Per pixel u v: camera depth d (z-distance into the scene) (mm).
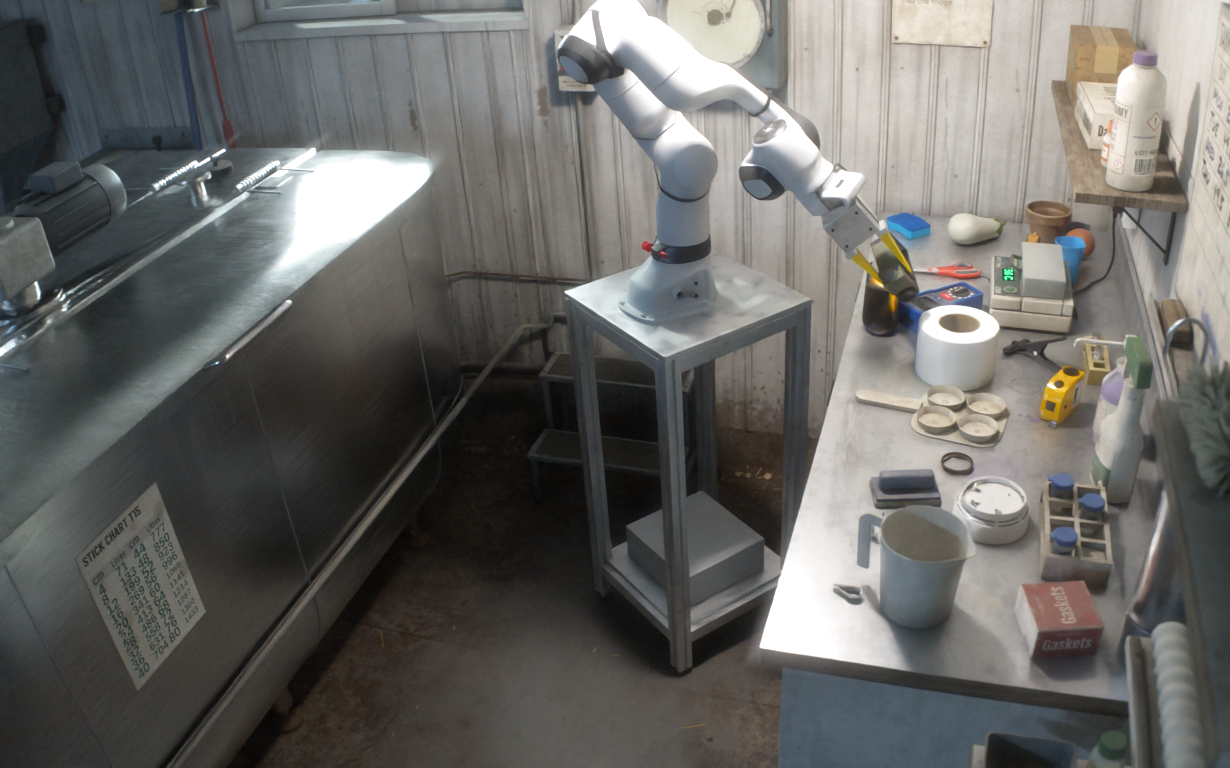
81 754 1554
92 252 2237
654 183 2886
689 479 3263
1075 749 1190
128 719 1657
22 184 3472
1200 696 659
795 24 2525
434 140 3038
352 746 2439
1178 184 1716
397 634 2765
